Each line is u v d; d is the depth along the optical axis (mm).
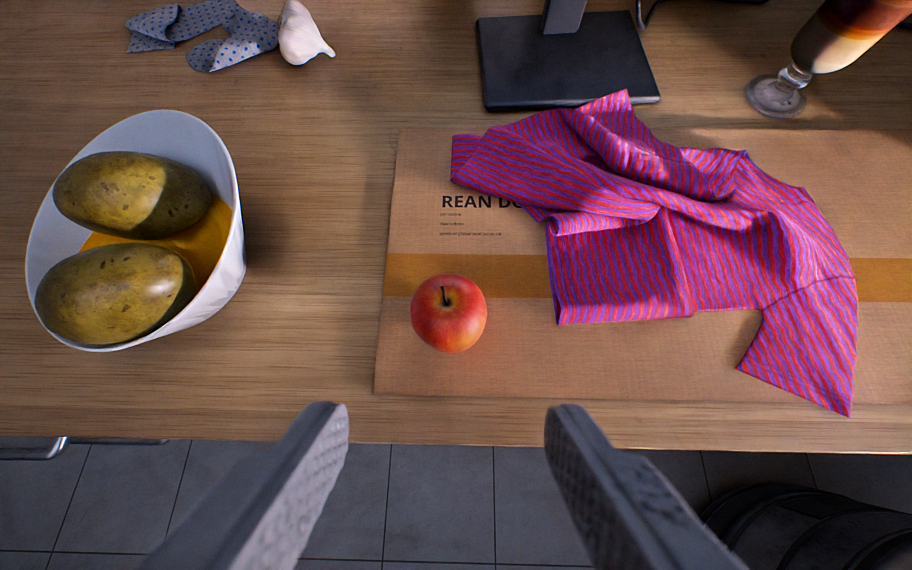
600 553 66
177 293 240
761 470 914
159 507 904
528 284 321
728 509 777
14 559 867
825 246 327
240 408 289
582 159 363
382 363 297
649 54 436
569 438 83
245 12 448
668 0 471
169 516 896
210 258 292
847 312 304
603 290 311
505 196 345
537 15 449
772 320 303
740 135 381
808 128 389
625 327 305
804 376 285
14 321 320
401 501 900
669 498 62
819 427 278
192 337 312
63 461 947
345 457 940
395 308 314
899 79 414
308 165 381
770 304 308
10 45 461
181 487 920
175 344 310
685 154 355
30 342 313
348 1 484
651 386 286
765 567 623
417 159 376
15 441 967
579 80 405
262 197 366
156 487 920
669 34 449
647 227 331
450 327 245
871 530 567
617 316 300
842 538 576
